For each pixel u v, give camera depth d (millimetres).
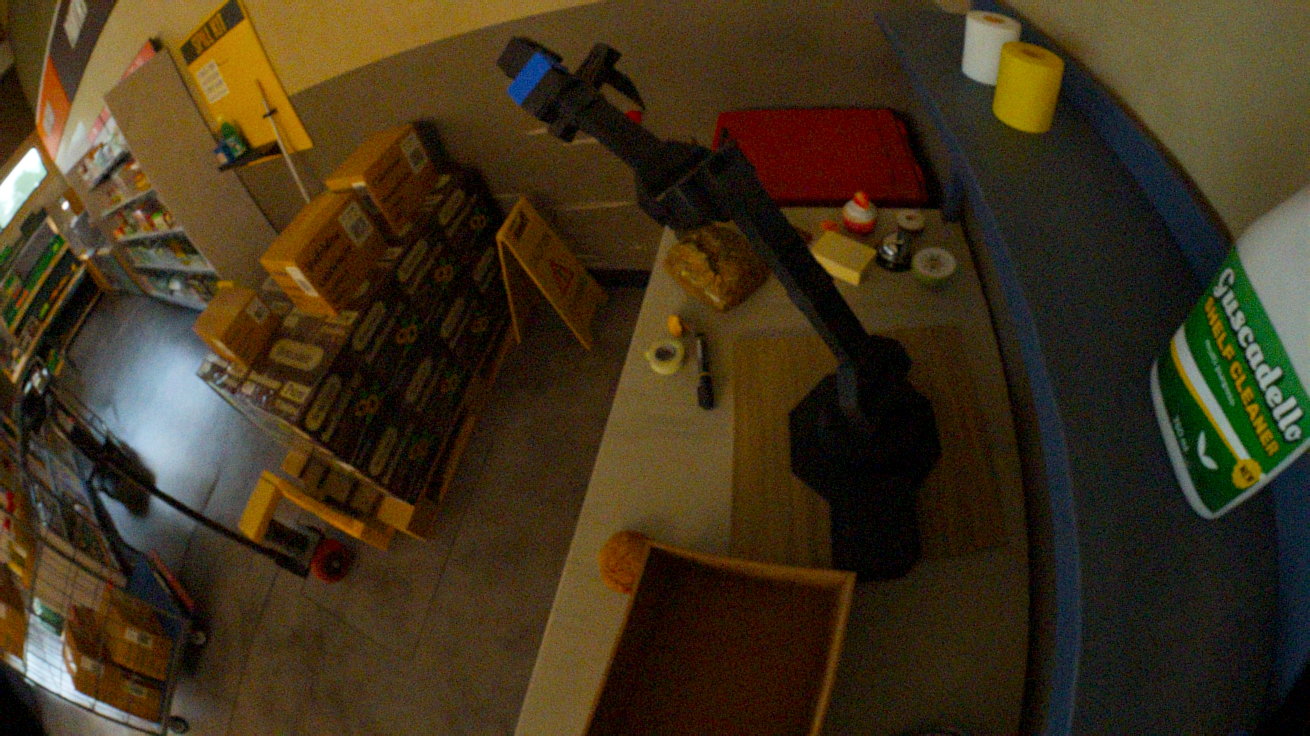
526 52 547
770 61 1256
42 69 1794
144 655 616
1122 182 267
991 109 369
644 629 415
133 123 1406
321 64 1525
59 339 3317
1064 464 157
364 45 1441
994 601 378
